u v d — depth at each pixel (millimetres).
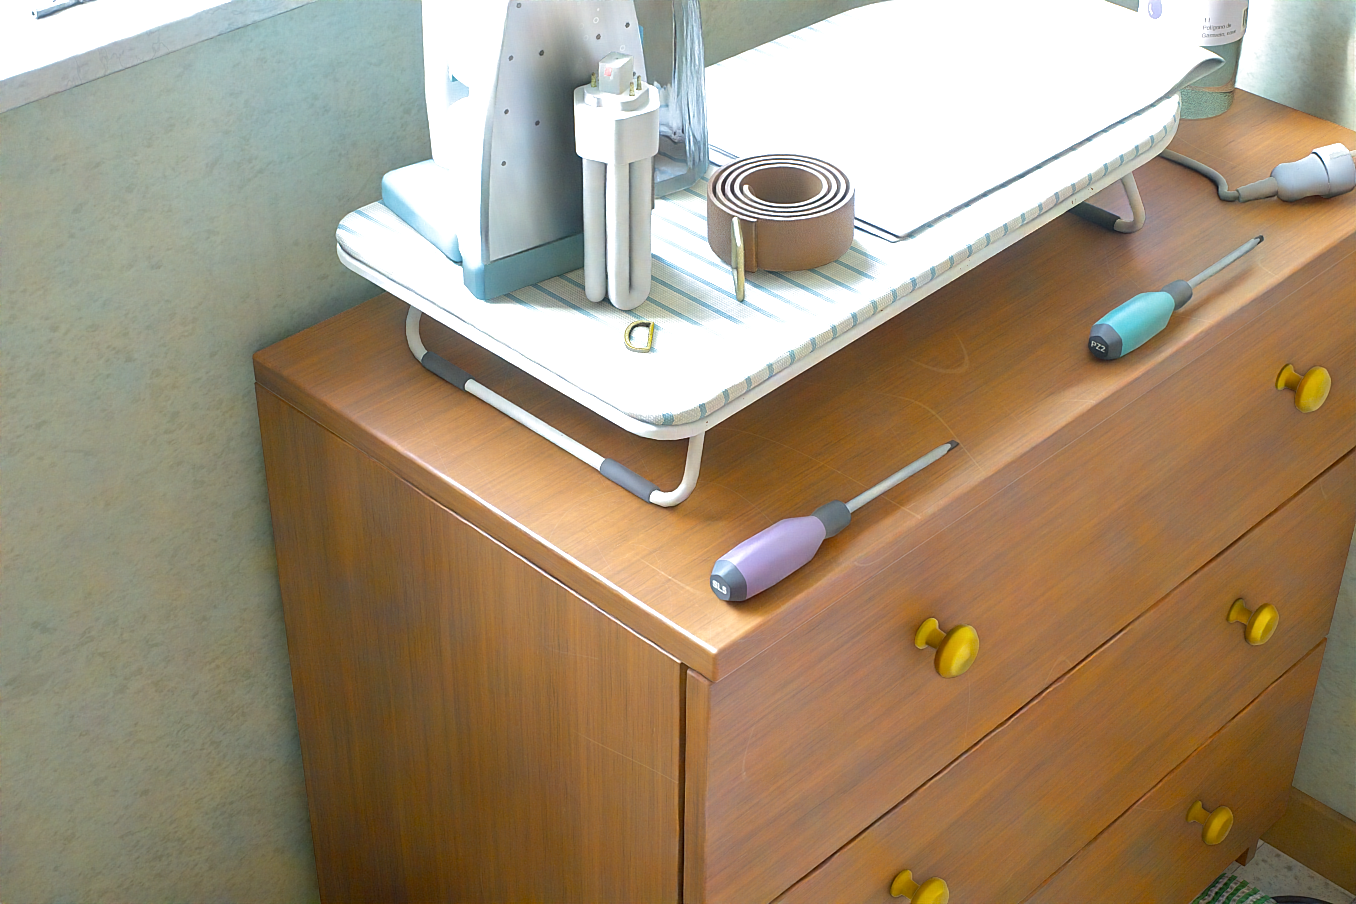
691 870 1220
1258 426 1520
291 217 1351
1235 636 1663
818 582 1158
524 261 1207
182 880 1541
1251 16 1673
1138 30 1478
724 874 1227
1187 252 1453
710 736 1151
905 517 1206
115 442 1324
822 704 1226
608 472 1227
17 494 1286
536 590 1210
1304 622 1767
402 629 1346
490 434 1269
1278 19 1657
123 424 1323
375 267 1249
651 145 1140
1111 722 1553
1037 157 1350
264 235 1342
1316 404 1496
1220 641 1644
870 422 1283
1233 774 1798
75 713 1396
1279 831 2001
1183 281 1381
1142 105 1413
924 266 1243
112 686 1410
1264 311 1429
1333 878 1975
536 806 1316
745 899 1259
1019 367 1334
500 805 1350
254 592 1470
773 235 1218
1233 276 1428
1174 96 1431
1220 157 1568
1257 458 1543
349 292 1416
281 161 1326
